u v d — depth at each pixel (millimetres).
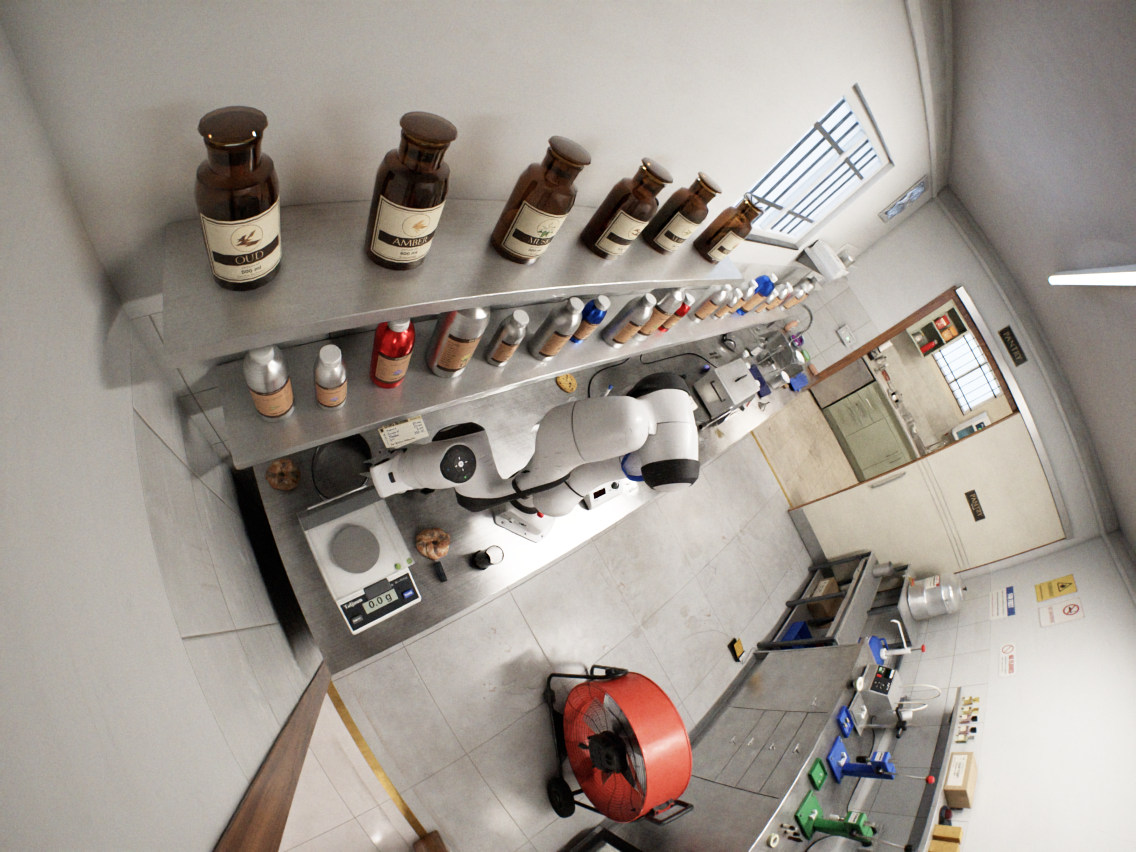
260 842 191
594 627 2061
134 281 342
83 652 134
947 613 1970
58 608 127
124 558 237
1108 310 630
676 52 466
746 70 541
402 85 360
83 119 168
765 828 1018
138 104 197
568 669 1880
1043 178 618
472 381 833
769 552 3033
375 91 349
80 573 164
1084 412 1362
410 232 410
